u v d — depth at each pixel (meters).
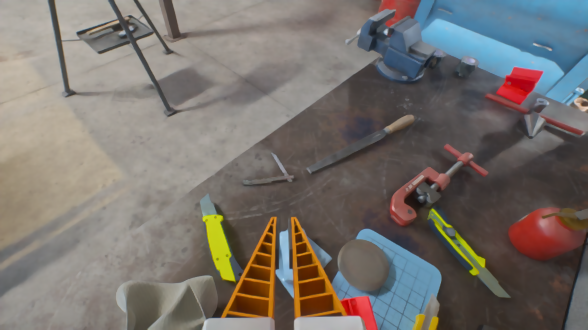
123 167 1.738
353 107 0.873
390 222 0.641
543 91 2.001
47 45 2.468
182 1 3.115
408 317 0.521
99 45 1.822
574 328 0.517
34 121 1.927
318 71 2.453
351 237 0.615
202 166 1.776
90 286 0.527
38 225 1.489
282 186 0.684
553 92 1.963
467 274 0.579
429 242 0.617
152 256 0.566
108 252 0.566
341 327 0.105
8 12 2.751
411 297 0.542
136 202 1.599
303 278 0.143
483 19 2.031
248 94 2.217
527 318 0.537
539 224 0.566
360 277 0.550
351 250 0.582
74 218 1.522
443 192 0.699
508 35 1.986
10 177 1.655
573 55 1.829
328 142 0.779
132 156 1.793
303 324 0.107
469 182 0.723
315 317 0.109
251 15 3.003
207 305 0.454
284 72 2.416
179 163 1.780
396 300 0.538
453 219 0.655
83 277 0.536
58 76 2.226
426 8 2.203
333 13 3.136
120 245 0.576
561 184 0.736
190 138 1.910
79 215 1.534
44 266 1.368
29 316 0.495
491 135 0.833
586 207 0.697
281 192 0.674
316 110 0.855
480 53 2.128
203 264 0.563
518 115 0.895
